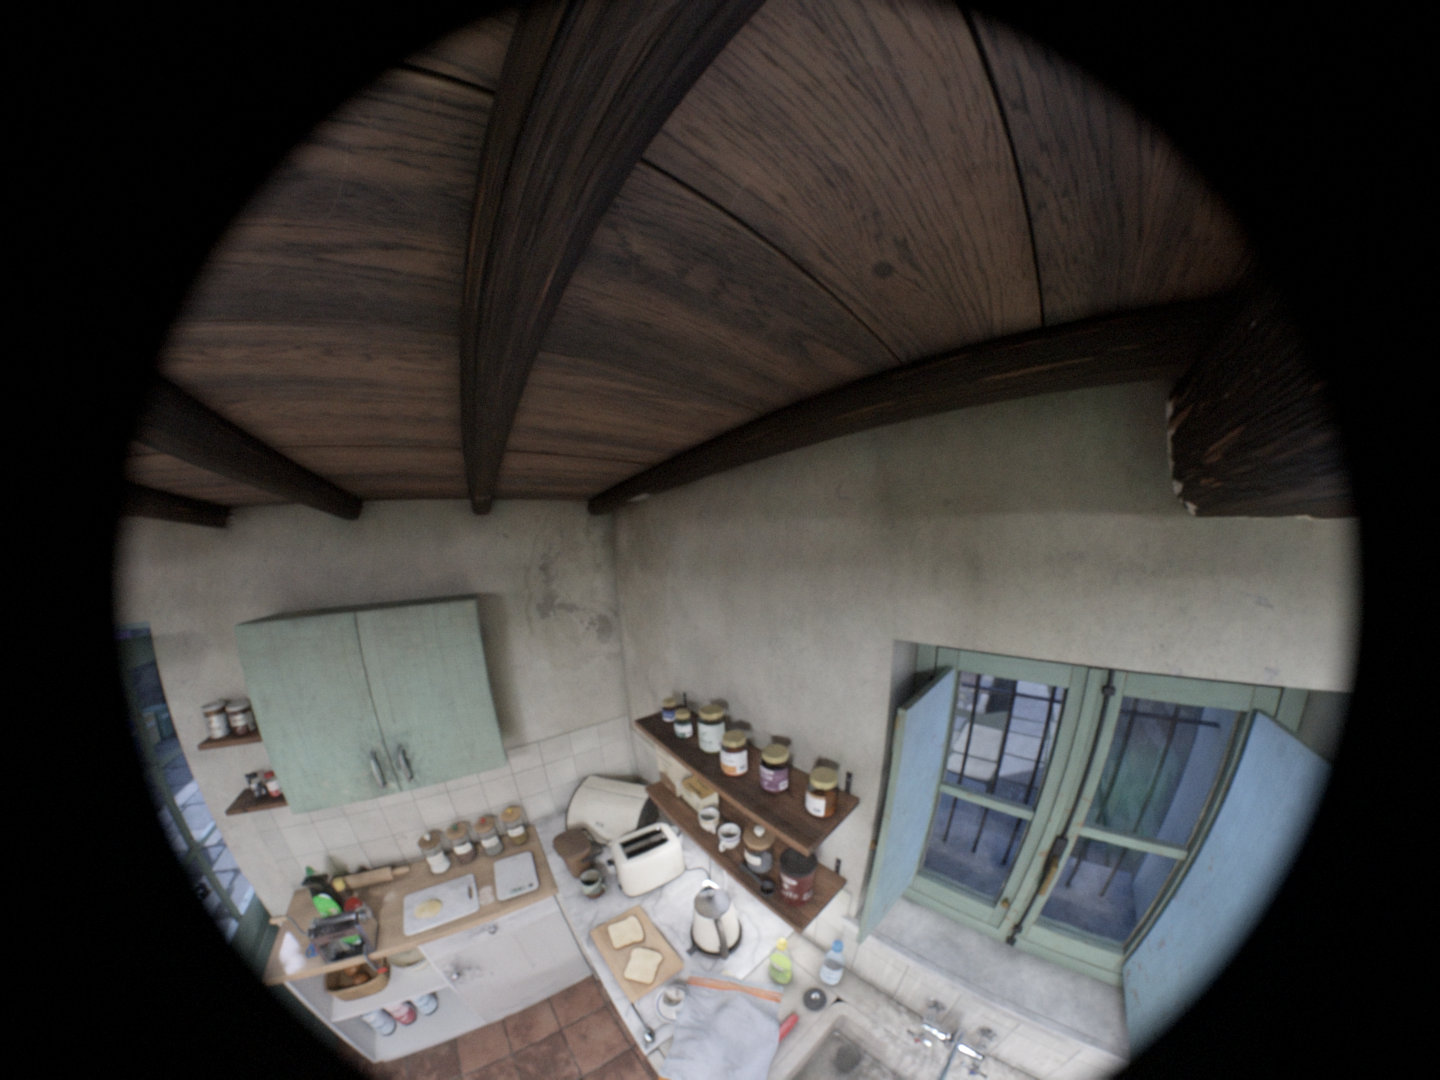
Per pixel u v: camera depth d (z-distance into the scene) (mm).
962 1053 318
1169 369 186
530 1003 805
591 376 425
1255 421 94
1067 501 361
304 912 465
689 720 1002
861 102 92
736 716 972
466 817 1077
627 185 150
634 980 625
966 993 399
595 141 82
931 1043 362
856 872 666
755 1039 465
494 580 1217
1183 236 90
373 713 712
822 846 747
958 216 162
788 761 824
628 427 648
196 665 421
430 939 609
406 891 744
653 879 995
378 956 476
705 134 119
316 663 603
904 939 574
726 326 339
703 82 85
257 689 470
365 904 619
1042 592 399
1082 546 352
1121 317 198
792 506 748
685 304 295
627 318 308
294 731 536
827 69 75
